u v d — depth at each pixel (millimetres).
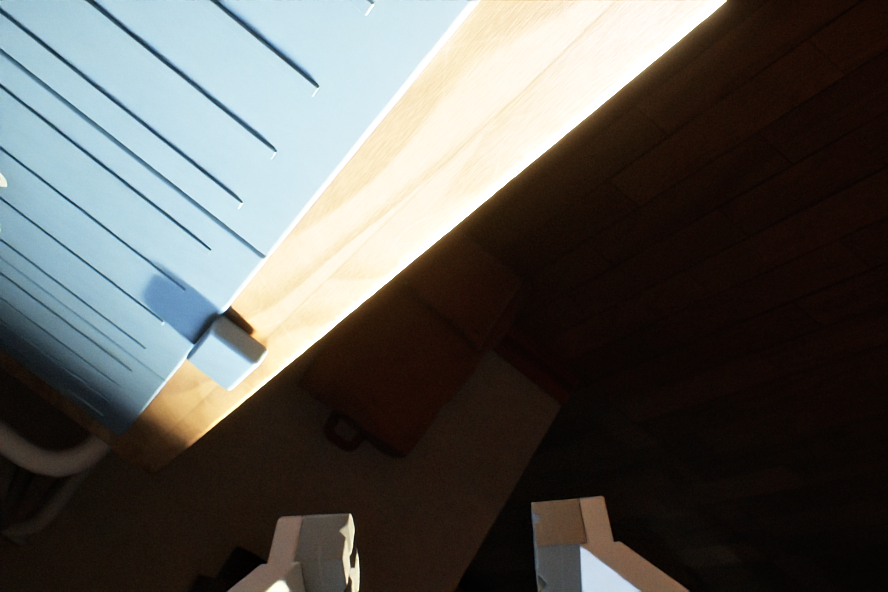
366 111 321
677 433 2251
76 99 415
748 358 1915
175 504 1901
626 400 2256
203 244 456
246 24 318
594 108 277
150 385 664
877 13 1255
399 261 391
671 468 2384
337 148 345
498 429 2185
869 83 1336
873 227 1517
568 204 1842
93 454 884
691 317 1909
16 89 436
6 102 451
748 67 1414
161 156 414
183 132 390
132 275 532
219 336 511
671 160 1626
